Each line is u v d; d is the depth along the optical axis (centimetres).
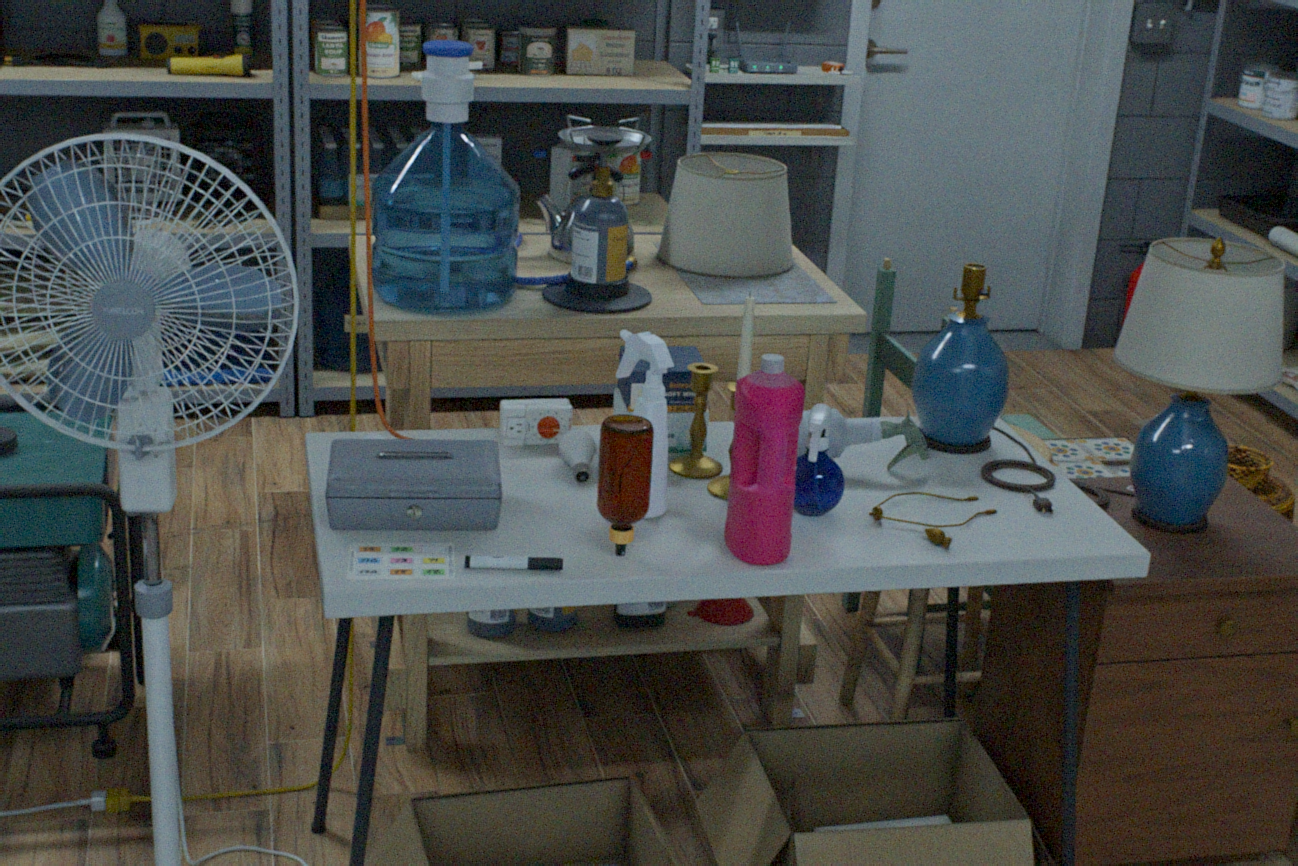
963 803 315.7
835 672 376.6
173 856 273.5
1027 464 289.9
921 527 265.9
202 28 482.8
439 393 502.6
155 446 245.0
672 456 286.6
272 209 498.1
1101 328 595.0
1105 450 350.9
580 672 370.3
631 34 496.4
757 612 356.3
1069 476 337.0
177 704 349.2
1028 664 311.5
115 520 313.9
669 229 345.6
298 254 478.7
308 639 376.9
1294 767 304.5
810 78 519.8
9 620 327.6
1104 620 284.2
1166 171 578.8
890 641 391.2
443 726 347.1
